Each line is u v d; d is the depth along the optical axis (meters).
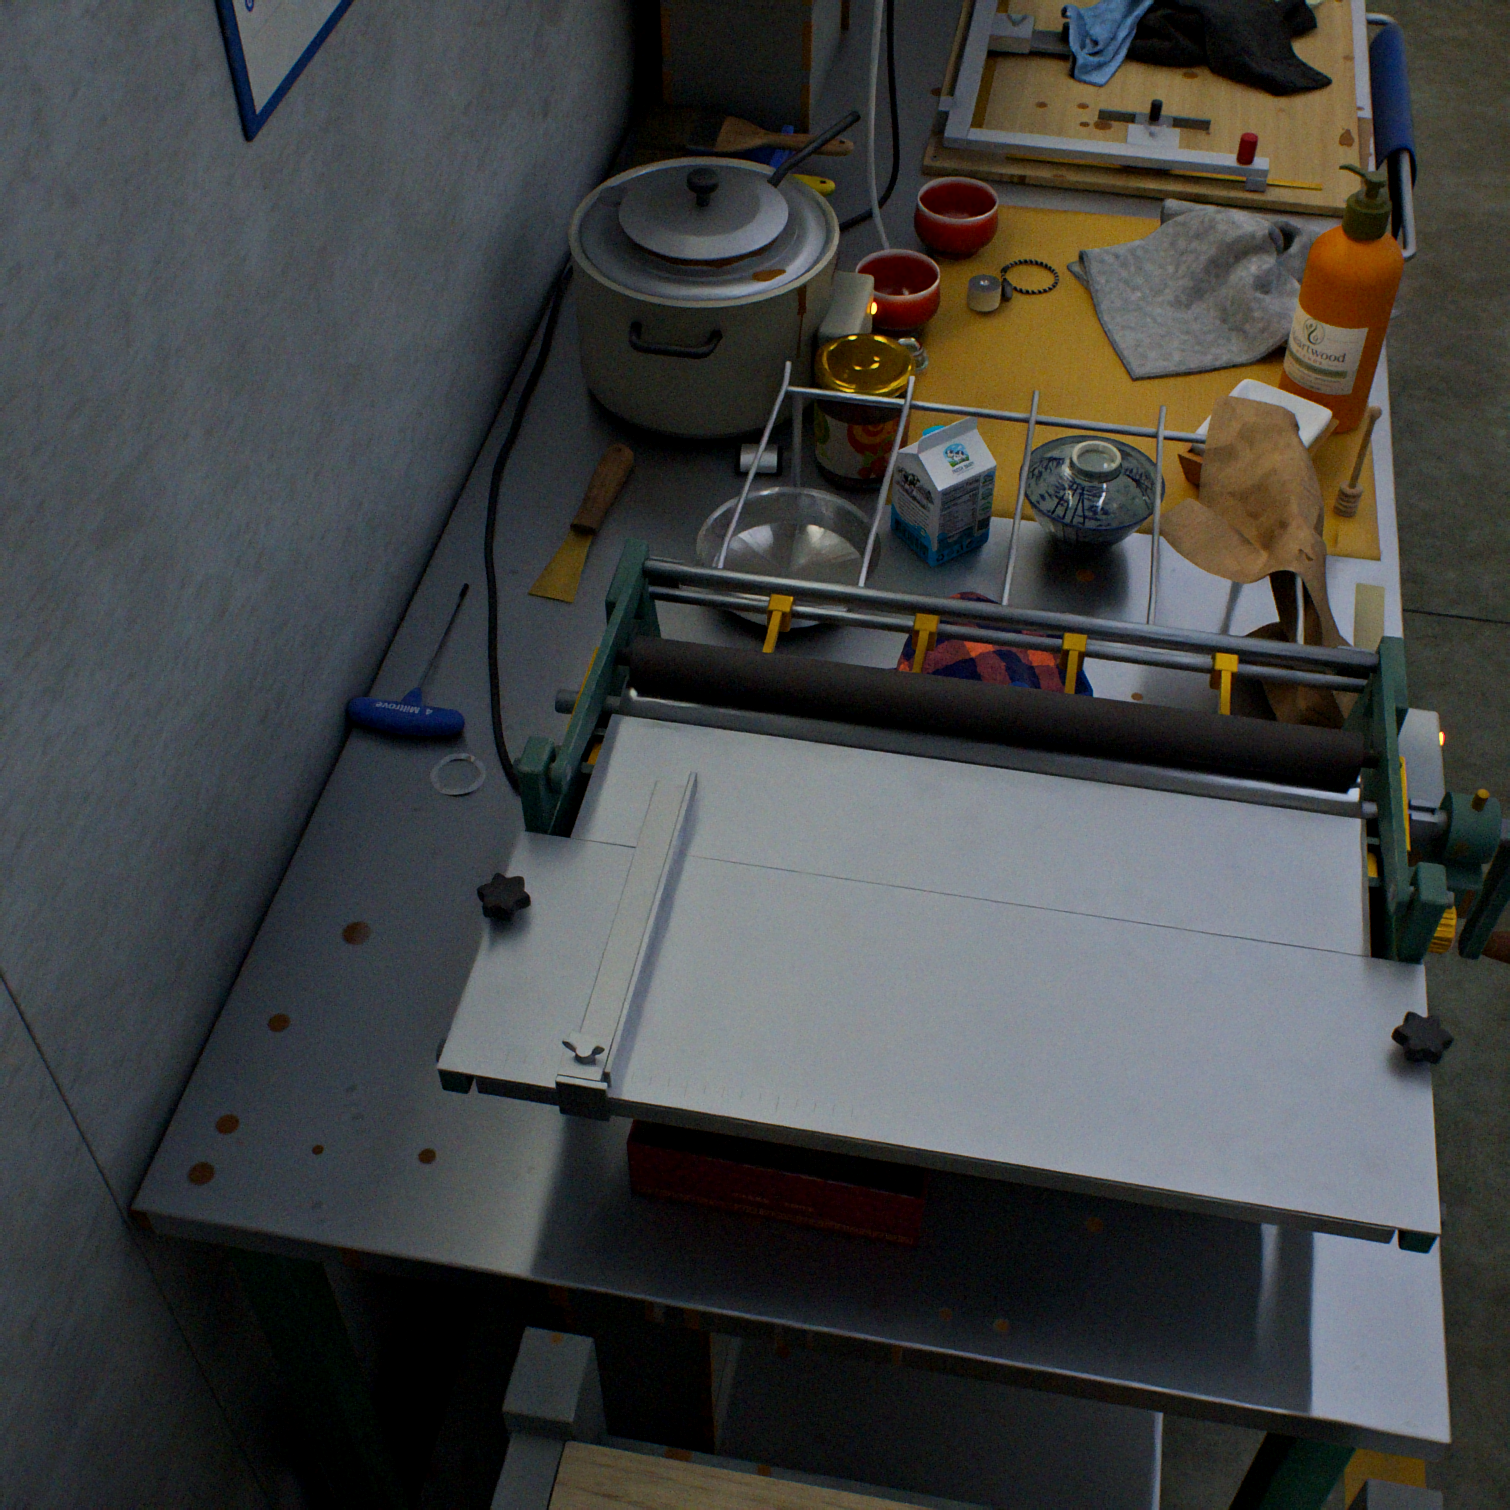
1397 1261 1.135
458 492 1.627
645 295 1.546
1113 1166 0.973
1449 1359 1.956
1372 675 1.196
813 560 1.541
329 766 1.407
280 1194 1.159
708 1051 1.019
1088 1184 0.975
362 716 1.415
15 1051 0.997
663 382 1.604
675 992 1.045
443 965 1.277
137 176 0.994
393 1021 1.246
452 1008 1.254
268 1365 1.460
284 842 1.338
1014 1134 0.985
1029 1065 1.014
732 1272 1.126
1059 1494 1.678
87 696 1.020
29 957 0.997
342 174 1.270
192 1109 1.199
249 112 1.106
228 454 1.154
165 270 1.039
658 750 1.168
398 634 1.496
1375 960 1.064
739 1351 1.762
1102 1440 1.712
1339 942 1.072
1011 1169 0.978
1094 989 1.049
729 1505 0.993
